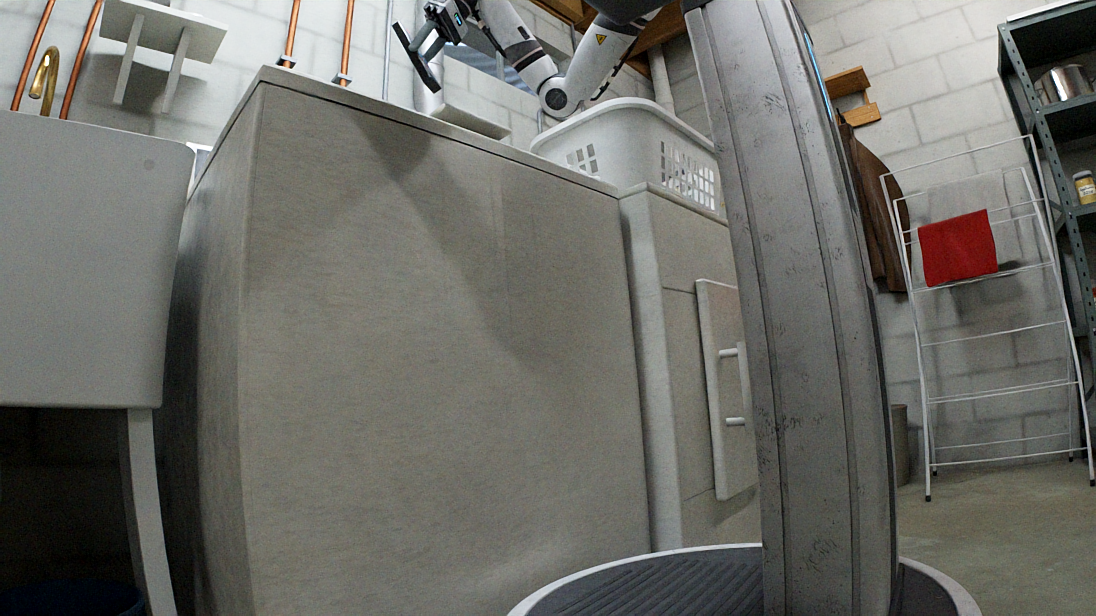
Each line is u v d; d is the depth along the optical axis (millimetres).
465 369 675
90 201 497
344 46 1445
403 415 596
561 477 763
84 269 487
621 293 961
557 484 755
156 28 962
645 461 955
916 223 1966
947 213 1808
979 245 1494
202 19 988
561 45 2366
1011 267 1669
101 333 496
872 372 378
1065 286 1499
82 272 485
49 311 453
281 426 490
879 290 2070
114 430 900
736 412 1061
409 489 581
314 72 1404
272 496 467
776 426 426
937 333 1877
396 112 665
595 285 908
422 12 1656
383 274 612
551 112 1087
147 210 548
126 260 525
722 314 1088
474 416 671
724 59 482
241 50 1241
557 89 1049
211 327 574
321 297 549
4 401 403
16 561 682
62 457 807
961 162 1826
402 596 542
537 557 699
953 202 1786
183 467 708
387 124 652
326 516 503
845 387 392
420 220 666
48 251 457
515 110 2028
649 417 959
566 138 1300
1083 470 1250
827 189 411
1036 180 1575
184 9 1125
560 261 852
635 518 875
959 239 1551
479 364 693
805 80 427
